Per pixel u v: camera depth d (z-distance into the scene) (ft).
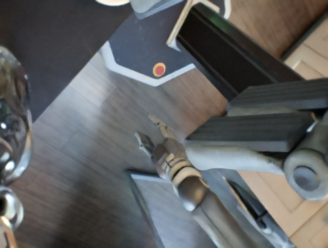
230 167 0.443
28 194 5.651
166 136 3.089
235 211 8.273
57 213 6.103
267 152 0.400
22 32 1.377
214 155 0.447
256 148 0.401
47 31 1.413
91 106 5.282
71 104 5.132
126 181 6.367
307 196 0.378
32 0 1.333
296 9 5.893
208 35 3.706
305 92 0.466
